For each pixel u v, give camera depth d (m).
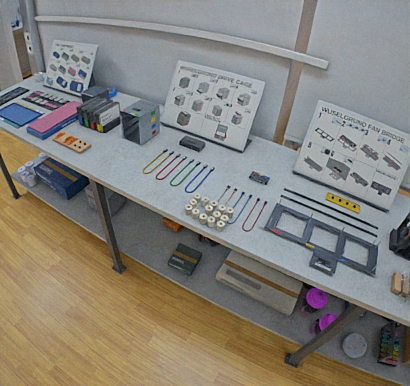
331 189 1.119
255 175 1.125
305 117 1.215
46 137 1.260
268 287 1.417
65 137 1.249
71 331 1.395
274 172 1.174
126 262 1.767
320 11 0.913
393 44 0.840
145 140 1.262
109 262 1.755
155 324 1.483
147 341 1.407
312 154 1.128
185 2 1.152
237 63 1.225
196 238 1.702
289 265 0.844
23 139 1.263
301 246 0.900
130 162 1.163
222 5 1.086
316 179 1.138
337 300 1.424
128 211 1.823
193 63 1.335
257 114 1.333
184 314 1.541
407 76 0.877
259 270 1.492
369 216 1.017
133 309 1.538
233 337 1.453
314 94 1.131
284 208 0.999
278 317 1.353
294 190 1.100
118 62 1.560
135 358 1.330
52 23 1.617
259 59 1.162
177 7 1.185
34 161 2.139
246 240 0.908
